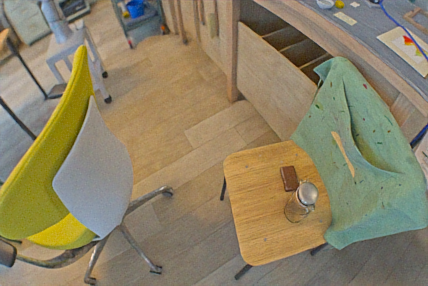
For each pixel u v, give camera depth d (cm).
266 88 117.1
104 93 158.8
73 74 42.5
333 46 64.1
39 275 96.2
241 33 115.0
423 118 147.7
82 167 47.2
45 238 57.9
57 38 122.0
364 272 93.5
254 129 147.5
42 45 247.2
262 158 83.2
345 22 55.6
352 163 58.0
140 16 198.5
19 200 30.8
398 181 40.6
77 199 48.5
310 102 89.5
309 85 85.7
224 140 143.7
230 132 146.9
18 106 178.7
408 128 142.6
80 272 99.5
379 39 50.3
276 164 81.4
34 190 34.1
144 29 231.9
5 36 114.8
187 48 203.1
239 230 70.0
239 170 81.2
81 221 52.9
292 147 85.1
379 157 48.0
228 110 157.4
